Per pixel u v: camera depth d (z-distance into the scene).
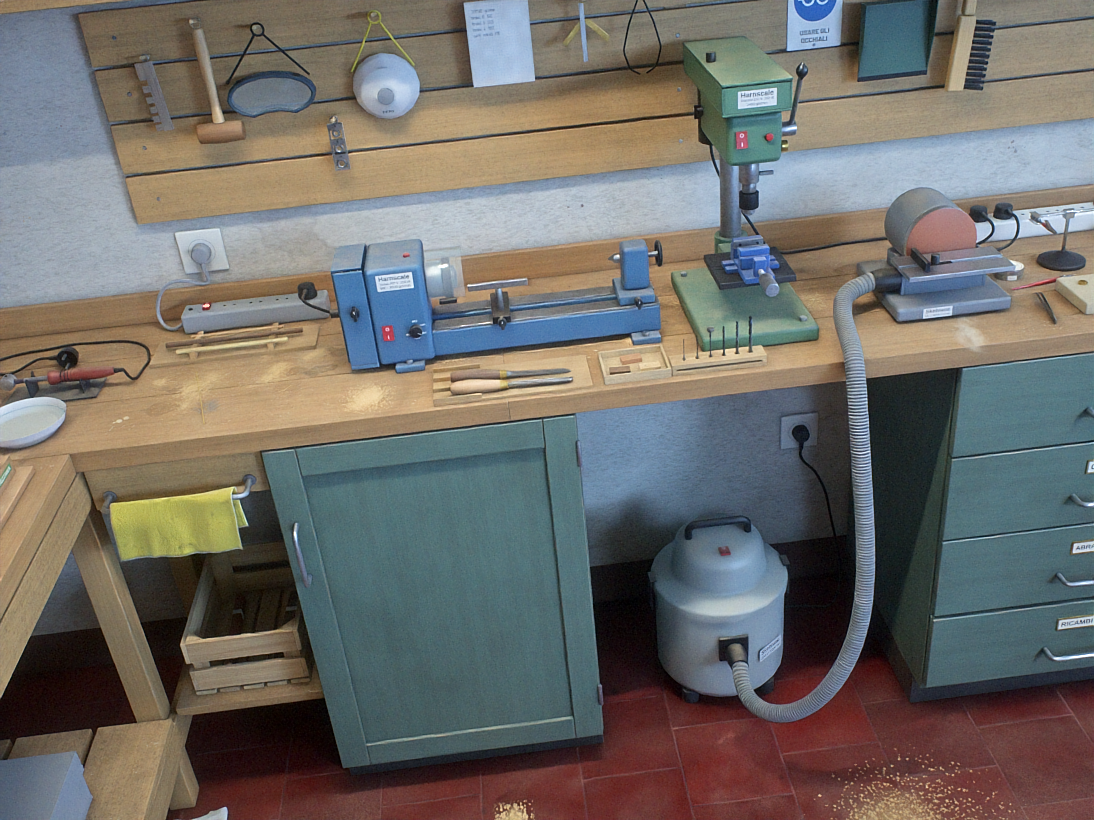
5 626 1.486
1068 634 2.160
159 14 1.899
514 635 2.044
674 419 2.421
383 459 1.822
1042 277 2.014
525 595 2.000
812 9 1.991
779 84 1.692
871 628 2.501
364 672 2.056
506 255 2.175
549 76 2.030
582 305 1.926
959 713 2.264
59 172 2.036
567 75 2.019
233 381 1.931
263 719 2.417
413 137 2.043
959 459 1.928
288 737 2.365
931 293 1.928
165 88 1.960
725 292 2.008
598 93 2.033
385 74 1.934
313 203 2.088
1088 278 1.944
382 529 1.900
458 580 1.969
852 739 2.230
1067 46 2.068
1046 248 2.122
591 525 2.543
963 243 1.918
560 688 2.121
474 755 2.262
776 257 1.907
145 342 2.101
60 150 2.017
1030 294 1.959
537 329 1.911
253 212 2.107
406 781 2.234
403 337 1.880
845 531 2.619
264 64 1.955
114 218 2.088
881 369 1.822
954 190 2.213
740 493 2.536
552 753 2.265
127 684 2.048
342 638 2.011
